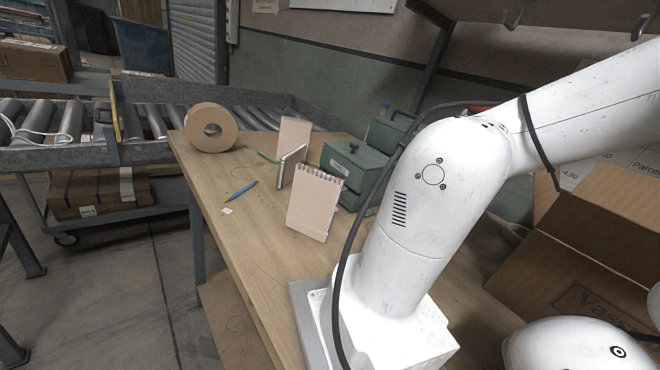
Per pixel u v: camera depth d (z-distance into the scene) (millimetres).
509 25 458
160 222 1589
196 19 2802
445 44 785
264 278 359
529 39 655
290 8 1463
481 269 502
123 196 1354
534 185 376
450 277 458
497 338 364
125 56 3973
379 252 221
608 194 476
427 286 222
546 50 633
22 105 816
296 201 440
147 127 1279
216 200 494
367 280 240
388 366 210
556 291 367
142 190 1400
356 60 1130
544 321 179
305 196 428
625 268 299
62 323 989
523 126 225
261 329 310
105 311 1064
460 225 178
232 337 930
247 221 461
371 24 1036
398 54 960
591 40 571
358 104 1163
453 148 159
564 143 213
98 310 1061
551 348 159
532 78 662
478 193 163
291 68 1555
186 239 1517
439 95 862
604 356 145
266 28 1718
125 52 3946
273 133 943
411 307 237
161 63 4298
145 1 4477
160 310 1120
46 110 787
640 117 182
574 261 347
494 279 434
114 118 658
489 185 163
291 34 1497
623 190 465
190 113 602
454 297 416
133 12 4459
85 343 950
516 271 406
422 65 893
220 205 483
